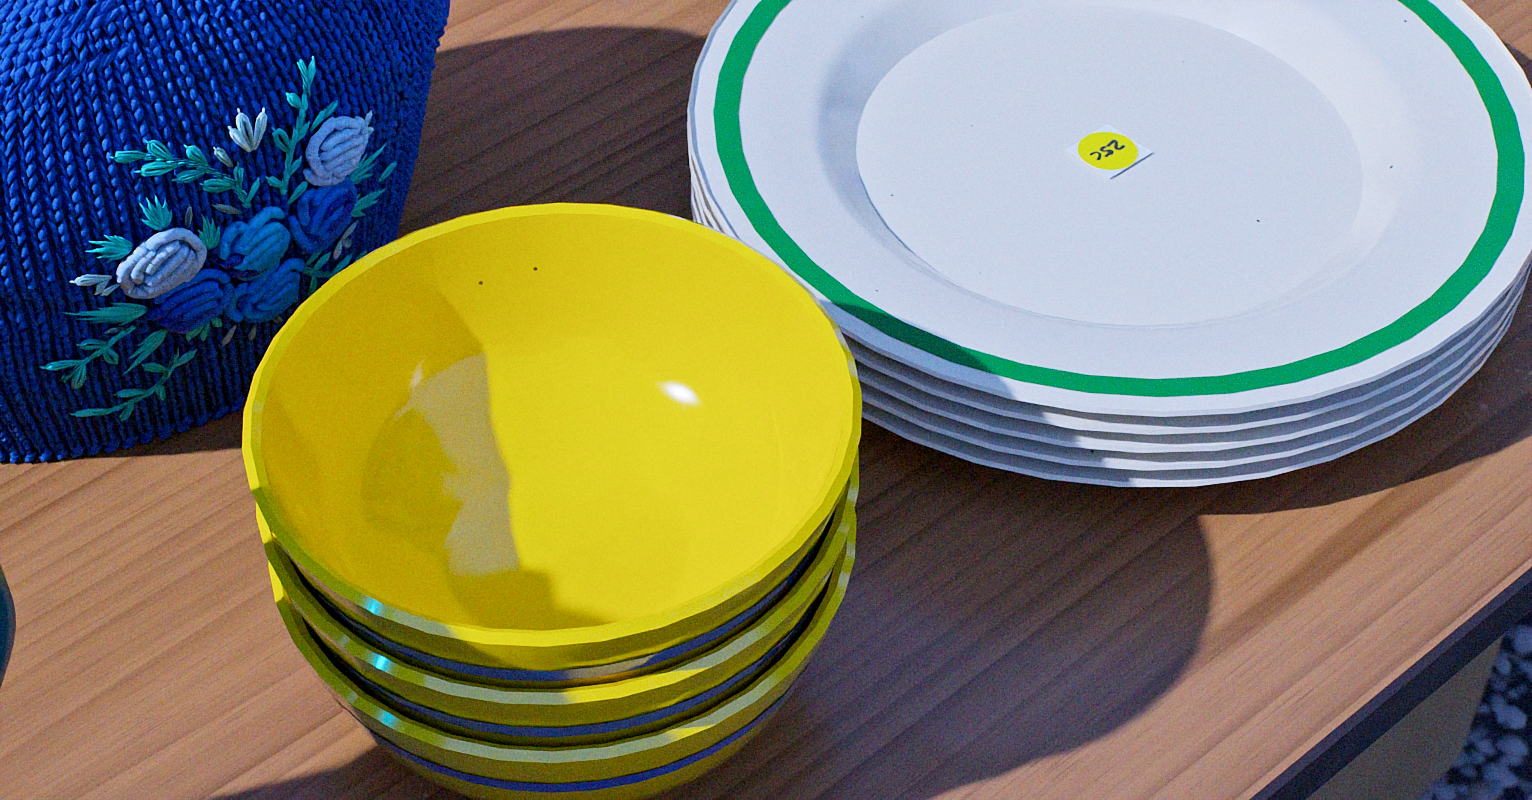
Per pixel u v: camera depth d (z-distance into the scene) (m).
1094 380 0.664
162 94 0.629
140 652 0.665
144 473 0.712
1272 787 0.629
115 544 0.693
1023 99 0.775
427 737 0.566
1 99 0.612
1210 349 0.674
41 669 0.661
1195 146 0.758
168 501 0.704
